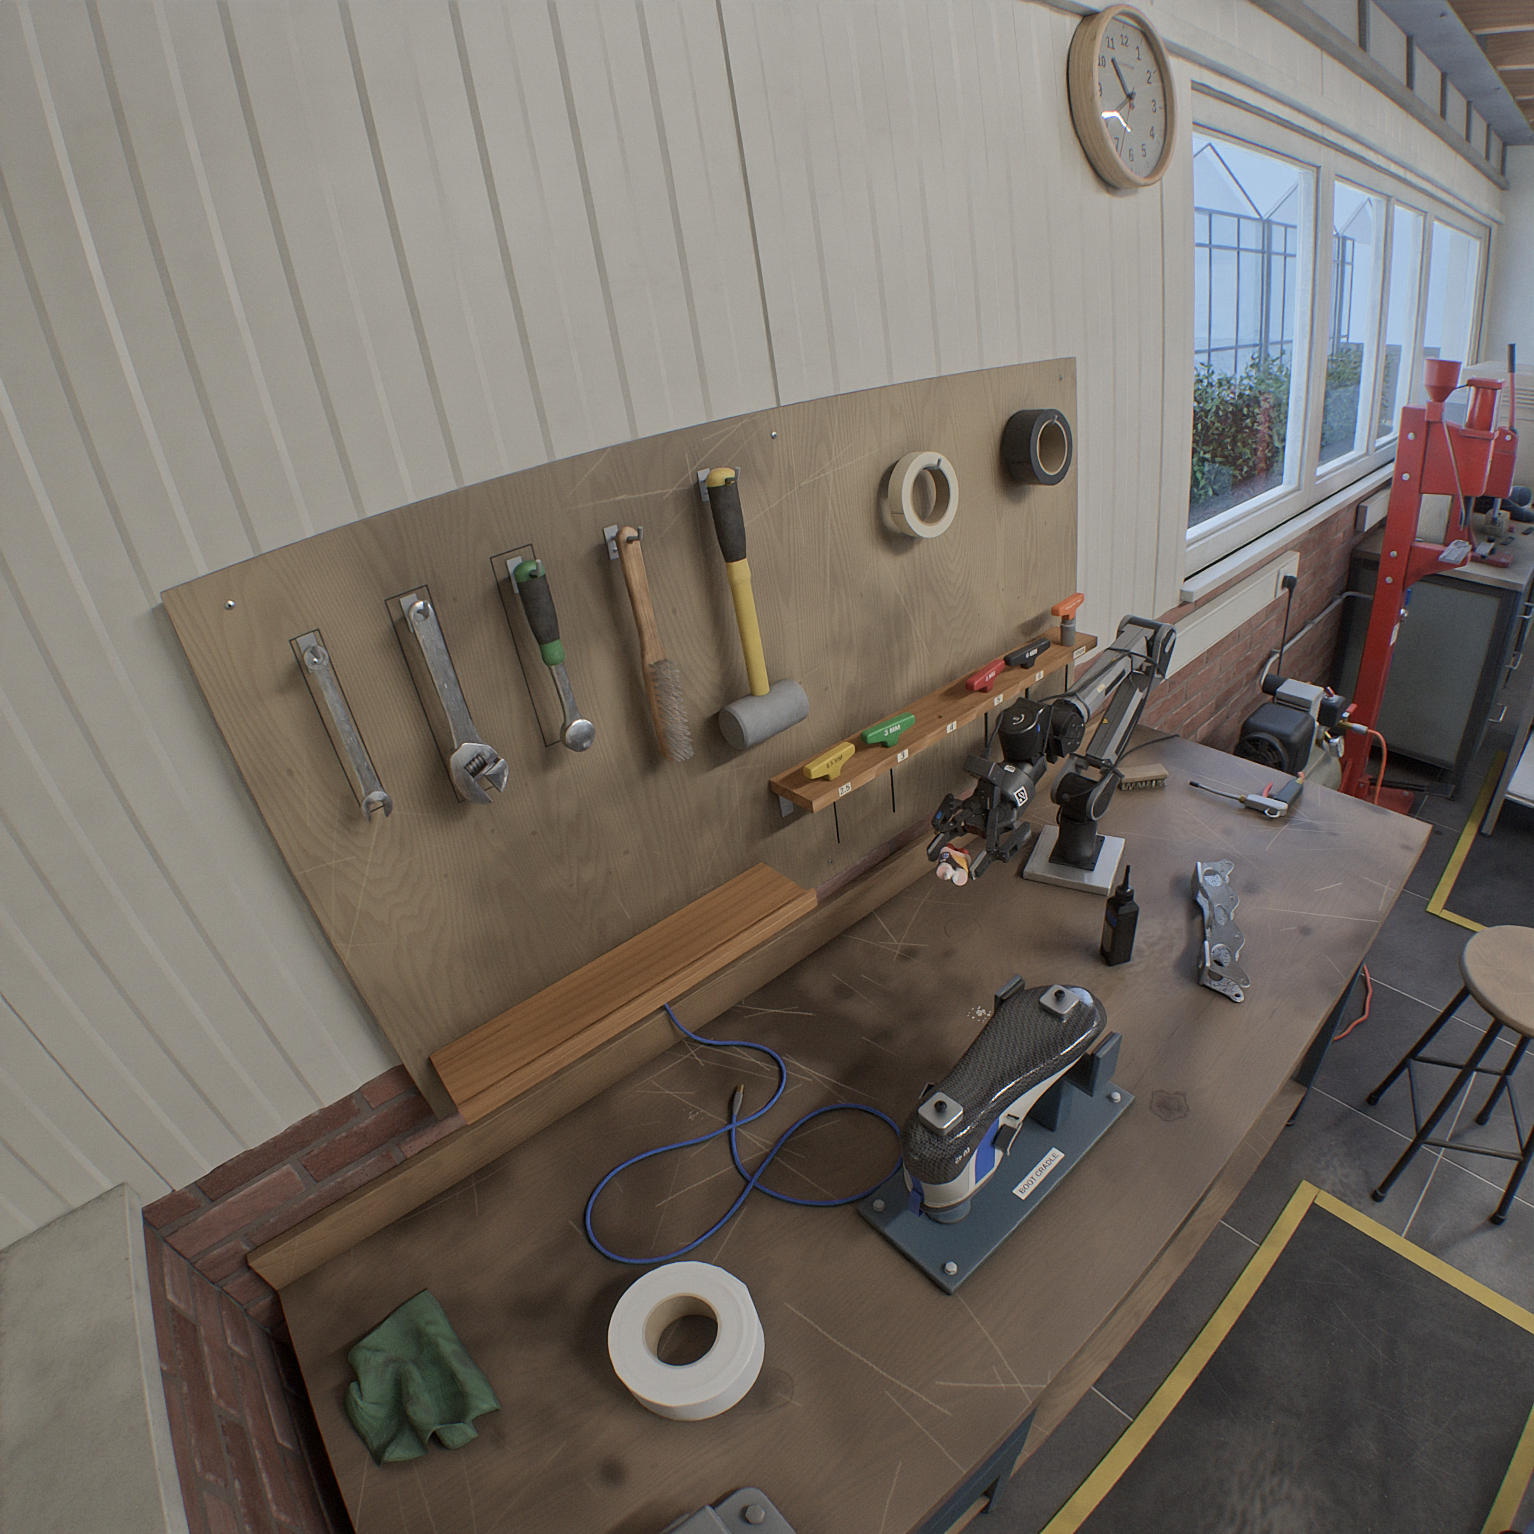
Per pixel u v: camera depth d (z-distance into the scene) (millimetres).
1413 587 2463
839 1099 1021
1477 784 2679
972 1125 738
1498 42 1882
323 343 599
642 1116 1042
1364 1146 1625
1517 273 3218
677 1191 936
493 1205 945
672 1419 701
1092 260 1163
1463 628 2371
